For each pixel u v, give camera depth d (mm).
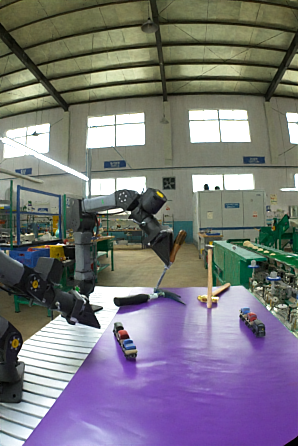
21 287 540
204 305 1107
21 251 3087
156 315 1009
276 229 5402
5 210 14462
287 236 5348
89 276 1023
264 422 333
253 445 279
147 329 866
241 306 1049
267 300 1426
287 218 4994
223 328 833
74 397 462
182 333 819
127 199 862
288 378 462
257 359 588
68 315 658
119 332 736
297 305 1066
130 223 14509
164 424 376
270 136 13259
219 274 3163
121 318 981
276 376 485
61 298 639
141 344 747
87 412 412
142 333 832
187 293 1322
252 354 621
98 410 422
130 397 473
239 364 578
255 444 281
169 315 1003
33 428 340
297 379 447
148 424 378
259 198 10242
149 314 1023
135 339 785
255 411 374
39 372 554
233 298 1178
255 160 13612
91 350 702
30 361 605
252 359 593
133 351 643
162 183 14203
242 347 673
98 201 955
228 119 13979
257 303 1065
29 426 341
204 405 427
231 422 356
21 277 543
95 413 411
